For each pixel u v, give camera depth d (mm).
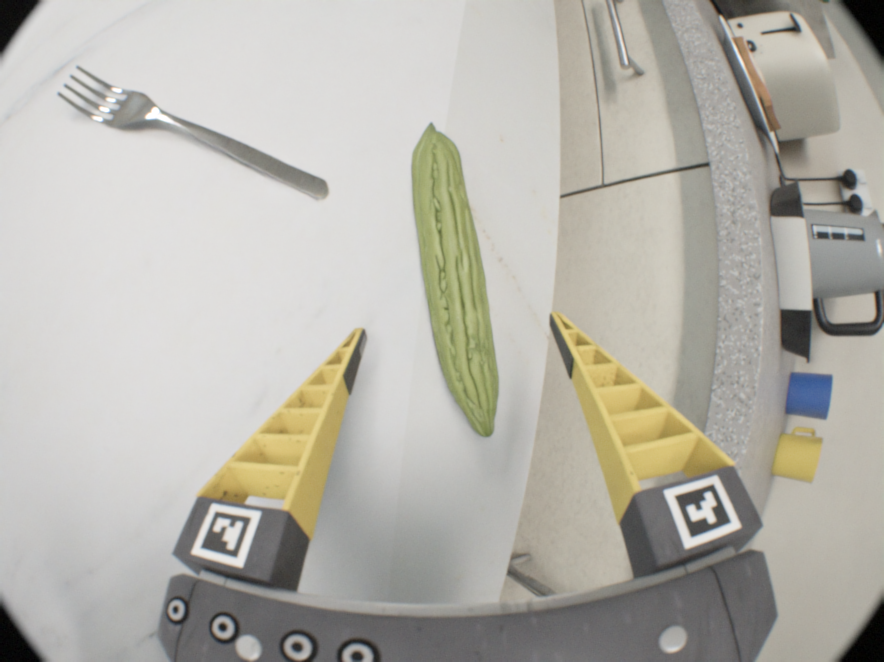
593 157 387
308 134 191
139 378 148
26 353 104
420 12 222
